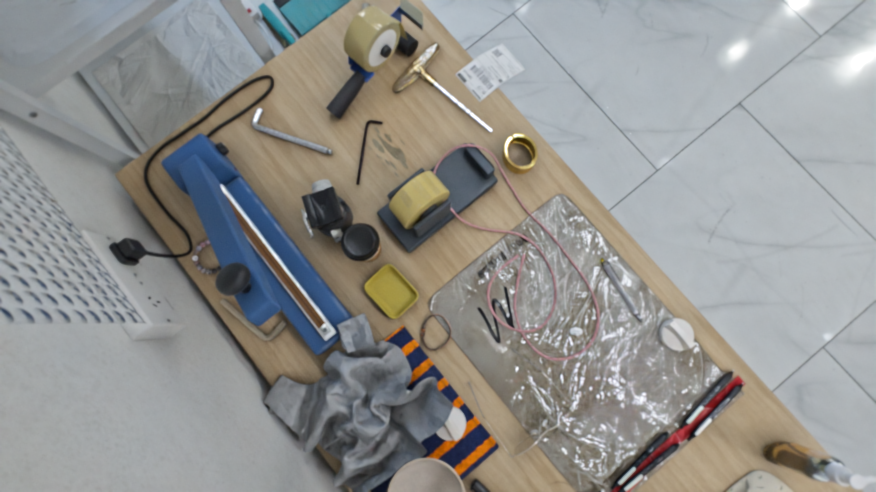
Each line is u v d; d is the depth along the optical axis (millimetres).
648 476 819
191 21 1198
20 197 283
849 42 1728
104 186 889
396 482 780
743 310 1596
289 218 892
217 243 655
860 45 1726
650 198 1655
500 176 899
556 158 902
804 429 827
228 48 1187
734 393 824
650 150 1680
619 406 836
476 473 823
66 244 289
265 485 656
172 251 886
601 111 1704
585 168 1674
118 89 1175
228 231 661
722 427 829
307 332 821
